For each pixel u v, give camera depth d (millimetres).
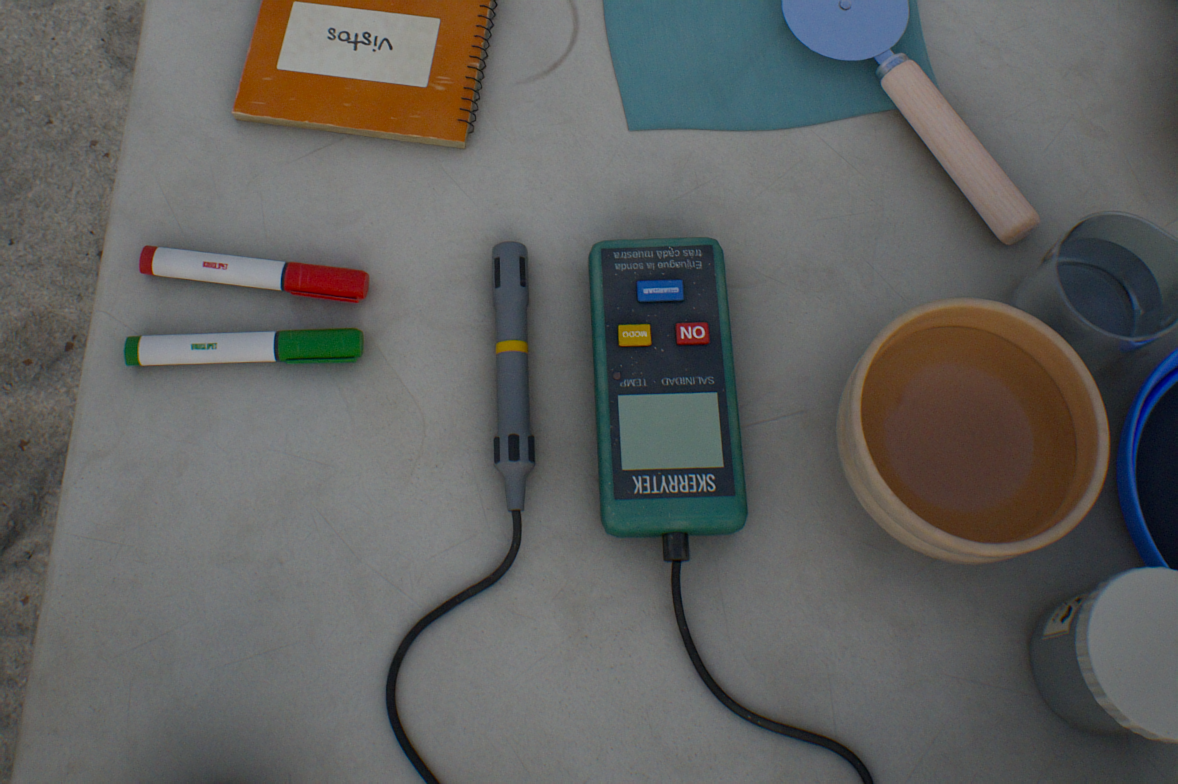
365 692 699
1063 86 840
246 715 696
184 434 761
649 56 857
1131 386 757
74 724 696
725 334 748
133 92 860
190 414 765
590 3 876
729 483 710
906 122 832
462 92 838
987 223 789
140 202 824
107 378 776
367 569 726
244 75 848
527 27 870
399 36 857
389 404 765
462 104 835
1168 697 597
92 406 769
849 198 811
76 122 1675
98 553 733
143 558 732
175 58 867
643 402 730
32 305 1572
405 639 705
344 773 683
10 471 1487
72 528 740
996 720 684
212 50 869
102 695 702
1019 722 684
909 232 801
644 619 710
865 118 834
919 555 720
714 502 707
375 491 744
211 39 873
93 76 1703
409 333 783
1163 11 861
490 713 693
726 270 794
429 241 807
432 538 732
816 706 690
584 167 825
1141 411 739
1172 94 835
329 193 823
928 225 802
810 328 777
